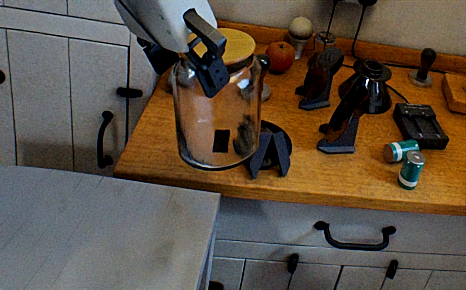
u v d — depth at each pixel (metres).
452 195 0.734
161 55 0.492
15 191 0.539
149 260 0.493
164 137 0.714
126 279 0.470
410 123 0.865
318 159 0.745
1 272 0.465
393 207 0.707
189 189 0.598
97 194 0.556
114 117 0.816
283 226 0.734
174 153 0.687
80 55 0.758
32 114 0.798
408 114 0.873
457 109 0.961
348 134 0.772
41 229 0.503
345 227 0.748
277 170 0.702
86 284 0.460
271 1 1.040
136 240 0.511
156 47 0.485
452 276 0.833
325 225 0.735
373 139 0.825
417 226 0.763
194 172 0.661
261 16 1.053
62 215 0.521
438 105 0.984
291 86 0.926
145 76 0.786
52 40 0.742
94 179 0.576
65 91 0.784
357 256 0.783
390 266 0.793
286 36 1.065
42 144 0.827
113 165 0.862
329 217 0.734
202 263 0.504
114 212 0.538
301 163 0.728
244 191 0.665
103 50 0.758
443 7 1.088
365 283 0.817
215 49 0.401
